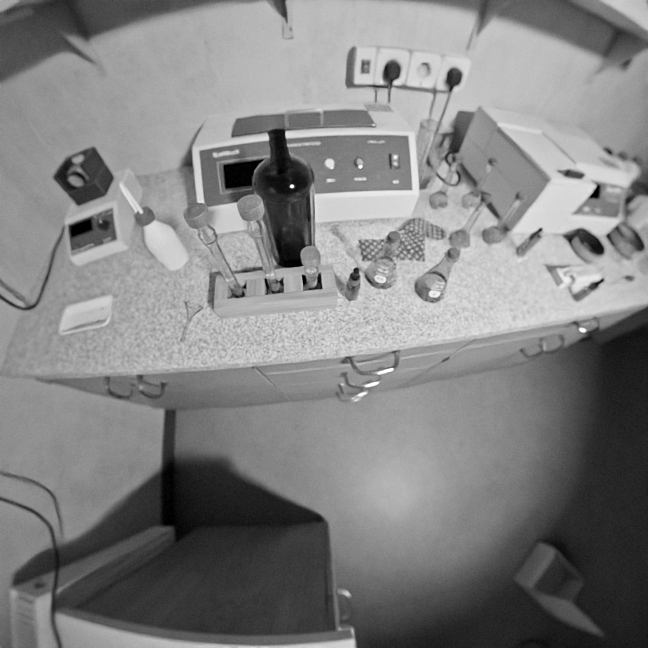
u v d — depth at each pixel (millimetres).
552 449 1020
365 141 444
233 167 438
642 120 526
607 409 1086
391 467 1035
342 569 833
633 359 1219
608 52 371
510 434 1074
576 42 379
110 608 305
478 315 435
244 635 292
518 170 463
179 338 415
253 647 259
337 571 829
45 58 317
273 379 622
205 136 442
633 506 813
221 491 980
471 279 472
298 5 367
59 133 475
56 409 513
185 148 624
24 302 456
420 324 427
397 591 779
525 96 539
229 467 1032
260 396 854
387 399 1180
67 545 416
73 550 426
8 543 282
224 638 273
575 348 1276
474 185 625
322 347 409
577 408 1106
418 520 921
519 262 497
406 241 506
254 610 365
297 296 405
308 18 392
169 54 406
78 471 532
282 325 427
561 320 437
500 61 463
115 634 242
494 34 406
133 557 515
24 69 314
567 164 421
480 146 564
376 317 434
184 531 886
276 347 409
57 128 462
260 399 921
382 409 1159
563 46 397
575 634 565
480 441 1069
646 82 411
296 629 309
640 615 520
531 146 443
